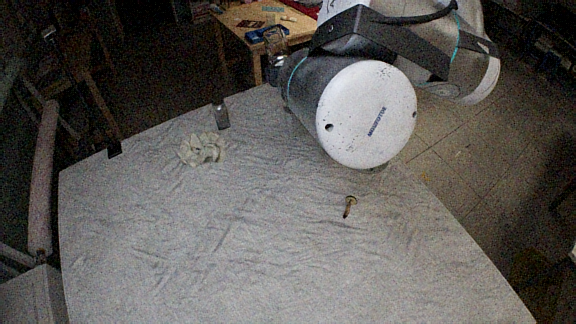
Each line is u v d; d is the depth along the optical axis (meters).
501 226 1.580
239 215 0.762
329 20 0.230
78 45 1.798
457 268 0.630
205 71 2.807
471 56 0.228
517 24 3.361
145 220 0.750
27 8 1.490
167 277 0.644
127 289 0.615
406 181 0.820
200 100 2.489
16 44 1.292
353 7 0.192
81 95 0.708
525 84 2.772
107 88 2.748
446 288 0.599
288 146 0.920
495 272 0.605
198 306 0.599
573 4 2.170
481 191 1.779
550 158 1.956
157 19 4.007
